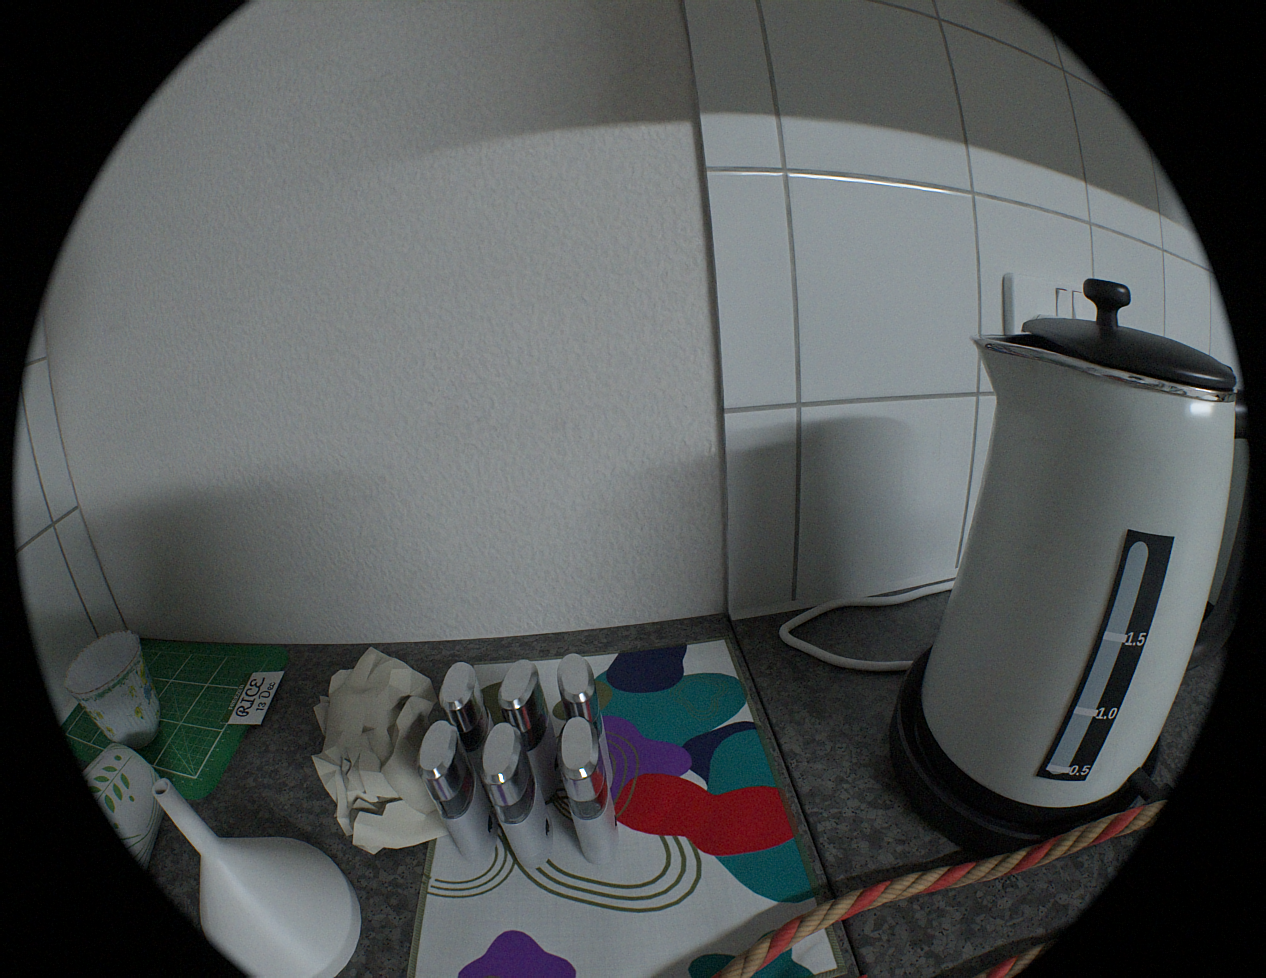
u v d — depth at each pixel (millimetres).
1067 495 150
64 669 262
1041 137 277
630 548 380
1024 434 170
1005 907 142
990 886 156
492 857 216
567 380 337
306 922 145
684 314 328
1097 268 318
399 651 382
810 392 343
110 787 153
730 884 195
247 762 259
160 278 276
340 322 310
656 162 293
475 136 277
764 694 316
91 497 326
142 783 179
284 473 341
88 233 244
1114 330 141
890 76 265
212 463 332
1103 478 136
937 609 365
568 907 190
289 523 354
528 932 176
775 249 309
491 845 217
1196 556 115
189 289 284
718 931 172
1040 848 146
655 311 326
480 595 385
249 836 204
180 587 365
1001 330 335
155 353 296
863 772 245
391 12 233
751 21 251
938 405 352
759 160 288
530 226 302
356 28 234
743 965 146
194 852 180
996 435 190
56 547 282
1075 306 319
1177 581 119
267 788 242
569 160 289
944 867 168
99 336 280
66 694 255
